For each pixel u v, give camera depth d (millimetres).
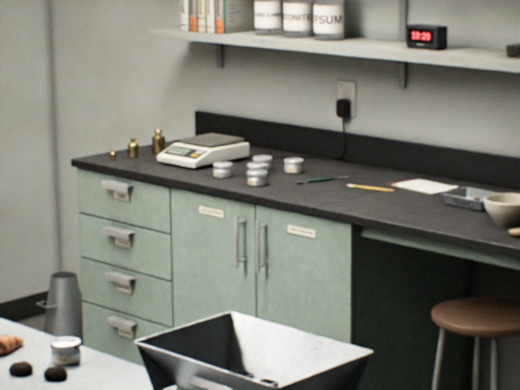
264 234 4406
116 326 4955
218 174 4648
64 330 5637
